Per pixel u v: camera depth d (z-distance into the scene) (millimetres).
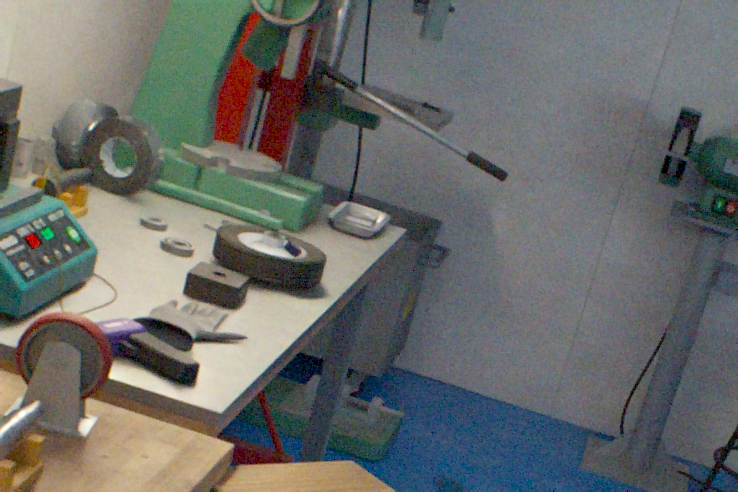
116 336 2661
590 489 5575
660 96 5775
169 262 3229
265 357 2889
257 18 4016
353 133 5922
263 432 5207
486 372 6122
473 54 5800
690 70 5740
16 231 2750
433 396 5982
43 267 2763
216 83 3684
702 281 5627
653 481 5787
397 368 6153
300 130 5100
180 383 2661
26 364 2353
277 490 2636
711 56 5719
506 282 6018
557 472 5634
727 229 5498
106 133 3519
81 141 3529
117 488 2246
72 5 3783
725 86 5743
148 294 3018
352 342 4026
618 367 6065
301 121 5065
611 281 5977
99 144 3528
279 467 2724
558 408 6133
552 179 5895
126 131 3508
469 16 5765
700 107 5772
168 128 3708
